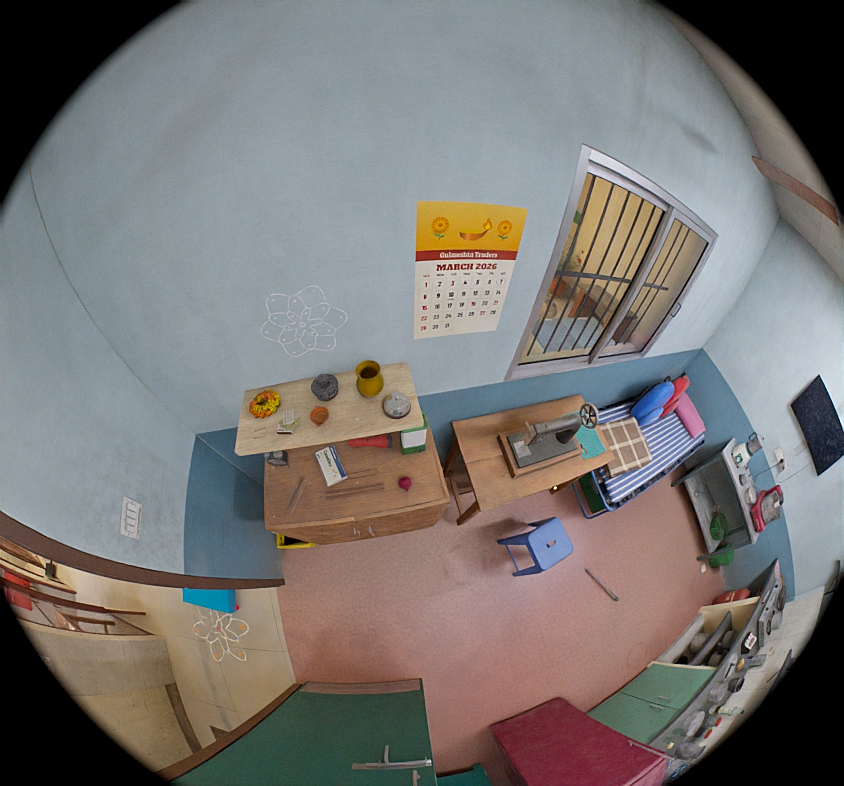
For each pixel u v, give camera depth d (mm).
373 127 330
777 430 724
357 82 238
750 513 799
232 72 125
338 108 278
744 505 861
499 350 989
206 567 732
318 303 651
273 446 712
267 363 765
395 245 572
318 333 732
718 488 1399
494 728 696
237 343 666
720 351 1365
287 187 388
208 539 824
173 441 771
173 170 236
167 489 667
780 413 695
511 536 1532
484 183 471
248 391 826
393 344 844
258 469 1355
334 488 1017
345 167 390
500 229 580
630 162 387
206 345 629
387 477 1059
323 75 207
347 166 390
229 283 514
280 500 965
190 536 713
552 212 546
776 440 729
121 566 309
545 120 329
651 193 487
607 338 1096
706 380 1588
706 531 1261
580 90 239
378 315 736
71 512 196
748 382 1067
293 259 530
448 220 542
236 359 711
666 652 771
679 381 1436
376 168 408
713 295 943
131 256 319
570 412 1407
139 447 563
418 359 931
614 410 1748
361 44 162
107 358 434
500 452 1256
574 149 386
